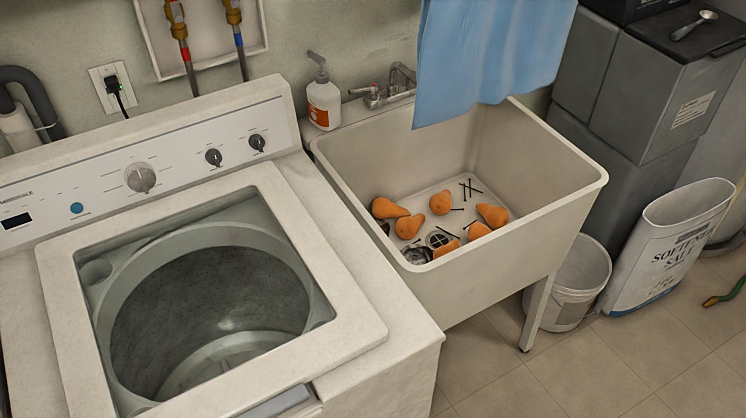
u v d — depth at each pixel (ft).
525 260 4.707
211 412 2.872
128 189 3.880
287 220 3.789
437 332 3.286
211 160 4.014
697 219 5.837
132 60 3.963
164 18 3.866
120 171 3.796
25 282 3.539
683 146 6.050
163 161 3.913
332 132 4.903
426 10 3.177
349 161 5.174
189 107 3.929
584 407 6.087
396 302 3.431
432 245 5.457
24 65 3.619
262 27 4.207
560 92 6.339
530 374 6.358
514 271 4.745
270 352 3.108
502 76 3.638
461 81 3.462
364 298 3.354
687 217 6.632
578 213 4.617
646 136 5.527
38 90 3.548
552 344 6.620
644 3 5.308
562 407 6.089
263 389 2.958
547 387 6.249
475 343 6.633
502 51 3.477
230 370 3.039
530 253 4.660
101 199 3.818
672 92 5.108
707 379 6.302
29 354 3.190
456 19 3.154
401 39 5.097
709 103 5.660
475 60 3.388
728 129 6.268
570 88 6.182
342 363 3.126
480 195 5.929
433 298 4.265
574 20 5.783
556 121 6.569
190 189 3.997
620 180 6.035
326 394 3.025
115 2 3.664
